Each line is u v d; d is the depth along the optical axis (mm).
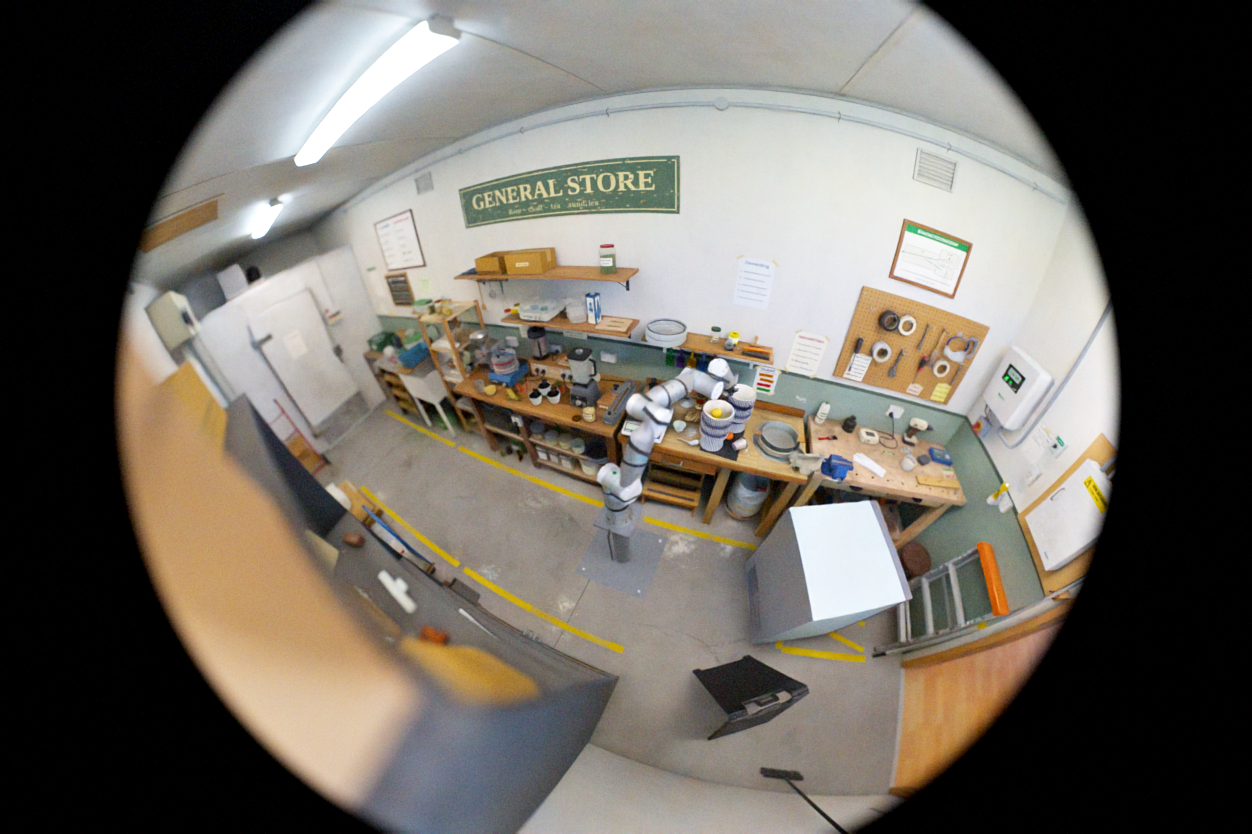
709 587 1827
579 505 2456
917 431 1479
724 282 1627
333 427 2994
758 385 1940
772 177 1162
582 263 1902
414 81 594
